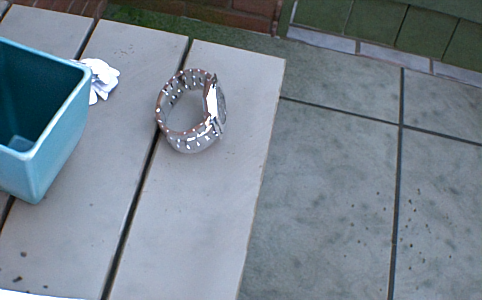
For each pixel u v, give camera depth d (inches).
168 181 20.05
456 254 54.53
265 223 54.29
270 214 54.87
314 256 52.94
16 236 18.23
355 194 57.10
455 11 59.83
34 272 17.64
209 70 23.02
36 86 18.87
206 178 20.28
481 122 64.35
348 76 65.66
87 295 17.46
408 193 57.86
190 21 67.76
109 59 22.80
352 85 64.98
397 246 54.40
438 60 69.15
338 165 58.78
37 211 18.83
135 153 20.52
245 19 66.94
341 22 64.92
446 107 64.95
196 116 21.71
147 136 20.97
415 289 52.08
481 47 63.50
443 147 61.64
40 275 17.61
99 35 23.47
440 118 63.92
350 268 52.63
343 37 69.27
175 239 18.88
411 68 67.69
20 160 15.73
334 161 59.00
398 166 59.63
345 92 64.28
